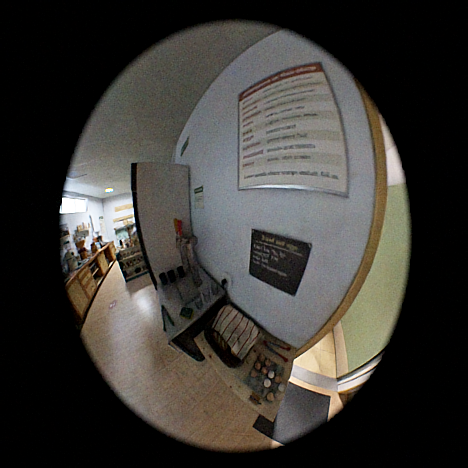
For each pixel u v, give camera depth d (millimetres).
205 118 489
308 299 283
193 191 820
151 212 572
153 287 1440
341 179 132
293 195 276
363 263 97
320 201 210
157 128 614
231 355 363
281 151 251
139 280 1441
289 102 146
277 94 155
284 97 146
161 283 679
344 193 134
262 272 440
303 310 302
